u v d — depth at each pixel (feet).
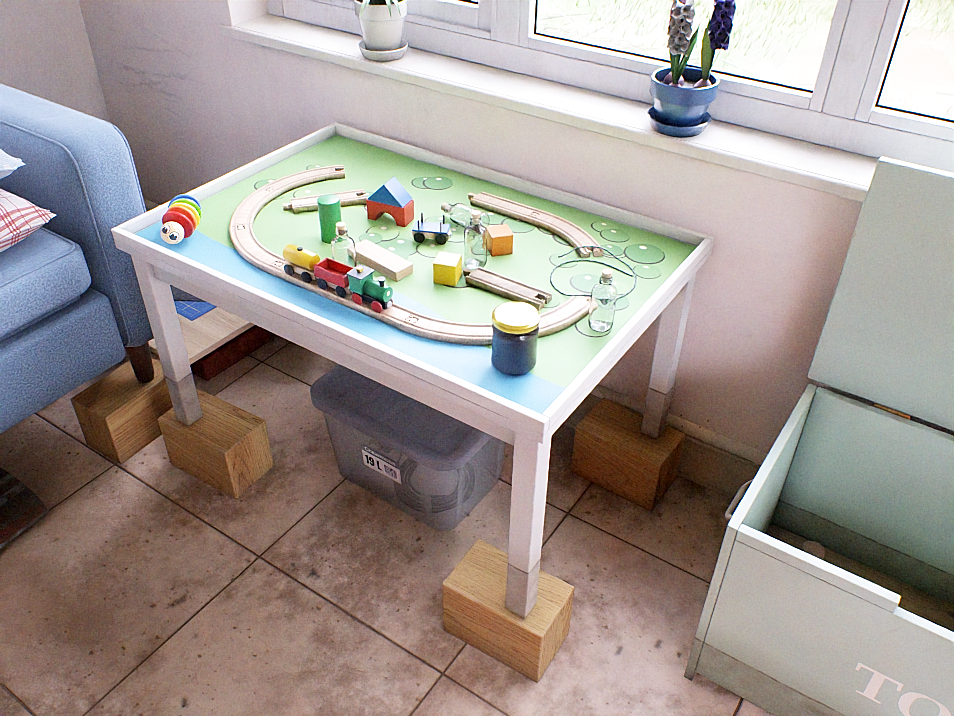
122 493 5.939
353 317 4.371
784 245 4.817
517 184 5.509
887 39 4.334
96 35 7.538
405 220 5.109
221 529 5.688
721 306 5.260
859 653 3.983
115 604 5.208
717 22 4.562
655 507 5.879
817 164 4.592
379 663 4.903
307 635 5.047
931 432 4.583
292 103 6.539
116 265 5.363
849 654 4.023
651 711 4.683
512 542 4.311
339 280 4.389
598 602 5.250
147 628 5.075
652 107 5.027
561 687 4.793
